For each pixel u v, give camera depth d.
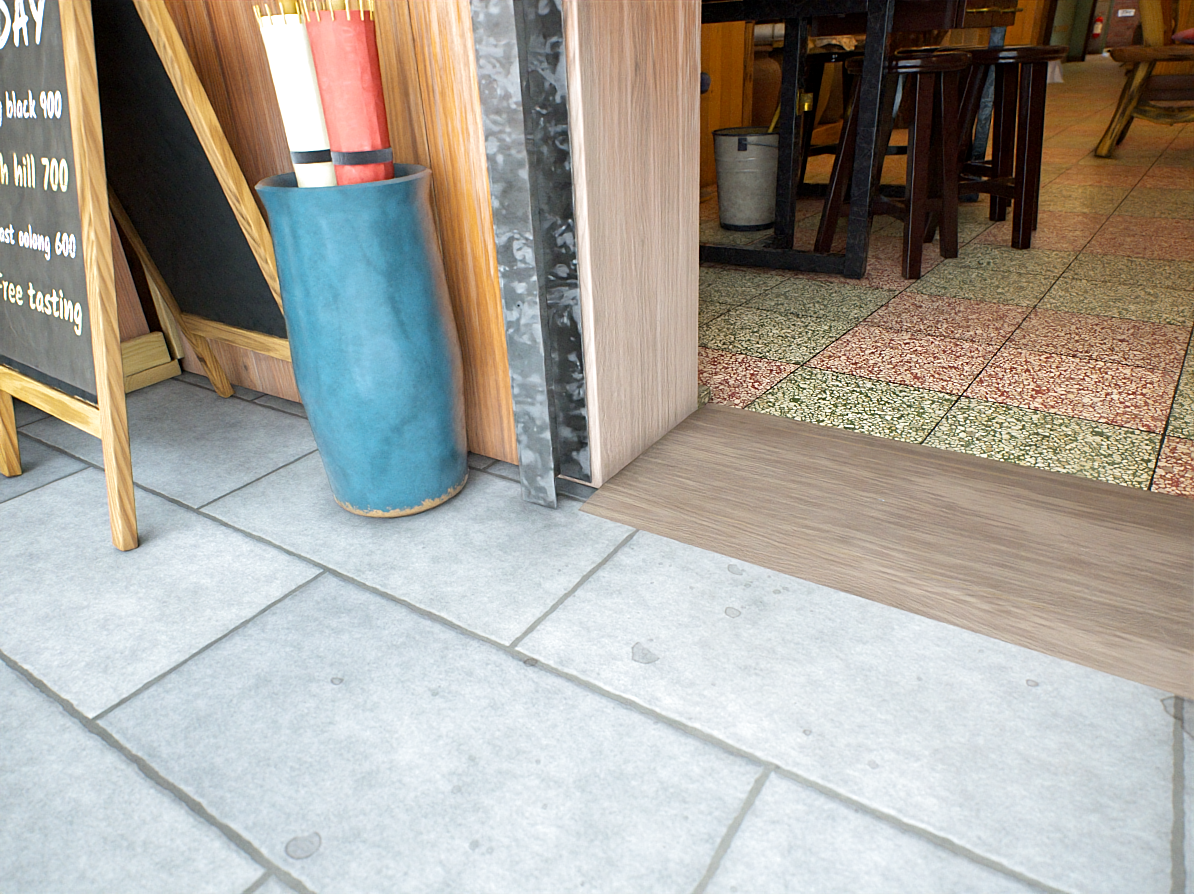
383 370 0.986
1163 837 0.616
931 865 0.605
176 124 1.062
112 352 0.986
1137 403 1.320
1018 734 0.713
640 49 0.991
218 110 1.286
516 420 1.057
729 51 3.498
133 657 0.870
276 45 0.903
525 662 0.831
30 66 0.969
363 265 0.934
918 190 1.986
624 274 1.074
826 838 0.630
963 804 0.652
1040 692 0.757
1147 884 0.583
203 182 1.113
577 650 0.844
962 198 2.954
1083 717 0.727
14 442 1.271
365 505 1.086
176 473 1.268
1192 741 0.697
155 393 1.594
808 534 1.003
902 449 1.203
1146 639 0.802
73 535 1.111
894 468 1.145
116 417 1.008
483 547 1.031
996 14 2.154
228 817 0.677
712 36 3.341
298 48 0.908
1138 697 0.745
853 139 2.066
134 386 1.608
